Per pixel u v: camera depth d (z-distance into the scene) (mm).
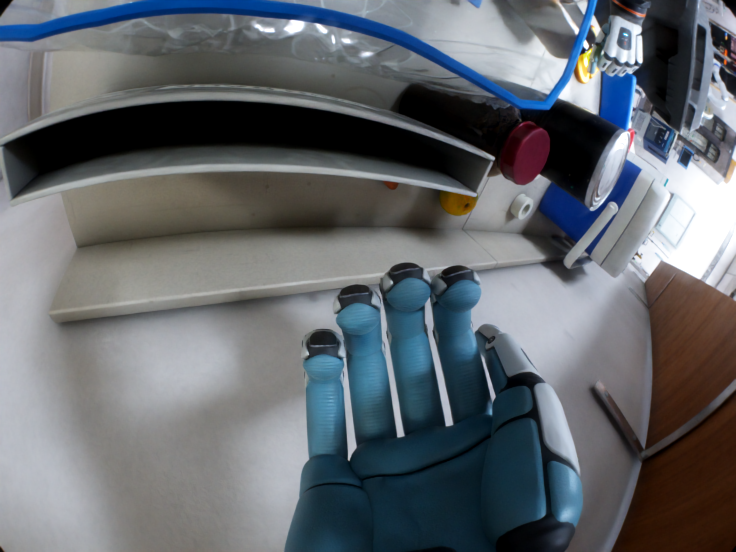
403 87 233
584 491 143
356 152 162
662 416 192
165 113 139
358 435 87
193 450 119
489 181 406
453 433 74
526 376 68
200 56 130
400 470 66
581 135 159
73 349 116
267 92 90
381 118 111
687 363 210
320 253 279
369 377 94
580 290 529
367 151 174
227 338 191
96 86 88
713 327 170
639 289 1055
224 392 158
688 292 385
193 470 109
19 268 113
